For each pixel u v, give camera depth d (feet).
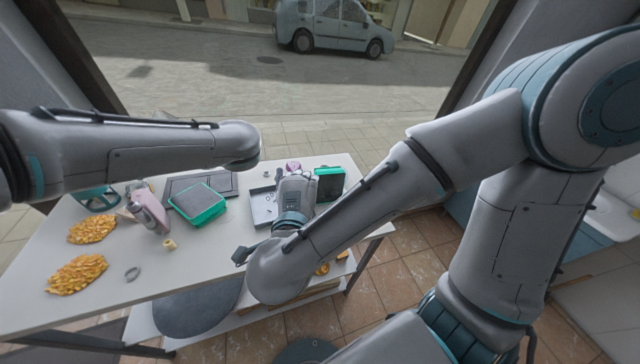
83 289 1.584
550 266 0.595
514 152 0.506
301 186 1.182
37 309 1.462
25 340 1.562
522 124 0.478
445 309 0.830
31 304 1.477
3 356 3.163
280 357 3.508
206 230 2.080
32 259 1.680
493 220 0.612
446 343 0.777
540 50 3.381
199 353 3.508
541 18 2.939
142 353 2.715
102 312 1.556
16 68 1.625
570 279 4.791
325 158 3.248
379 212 0.602
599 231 3.314
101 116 0.577
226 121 1.100
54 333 1.739
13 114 0.446
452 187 0.562
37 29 1.695
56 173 0.476
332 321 4.125
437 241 5.924
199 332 2.539
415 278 5.025
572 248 3.657
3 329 1.365
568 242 0.609
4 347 3.238
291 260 0.727
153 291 1.639
